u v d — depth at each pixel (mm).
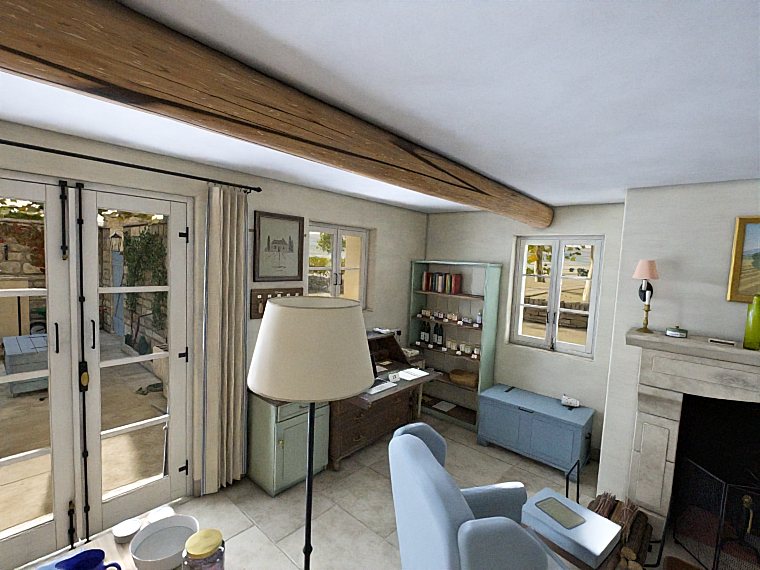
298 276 3134
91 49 820
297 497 2697
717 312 2325
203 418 2547
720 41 910
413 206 4022
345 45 1011
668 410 2359
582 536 1951
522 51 999
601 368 3337
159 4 871
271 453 2670
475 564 1066
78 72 834
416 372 3428
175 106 999
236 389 2710
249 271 2809
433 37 956
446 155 2023
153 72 917
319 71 1161
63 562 1036
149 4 873
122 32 854
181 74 960
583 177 2368
